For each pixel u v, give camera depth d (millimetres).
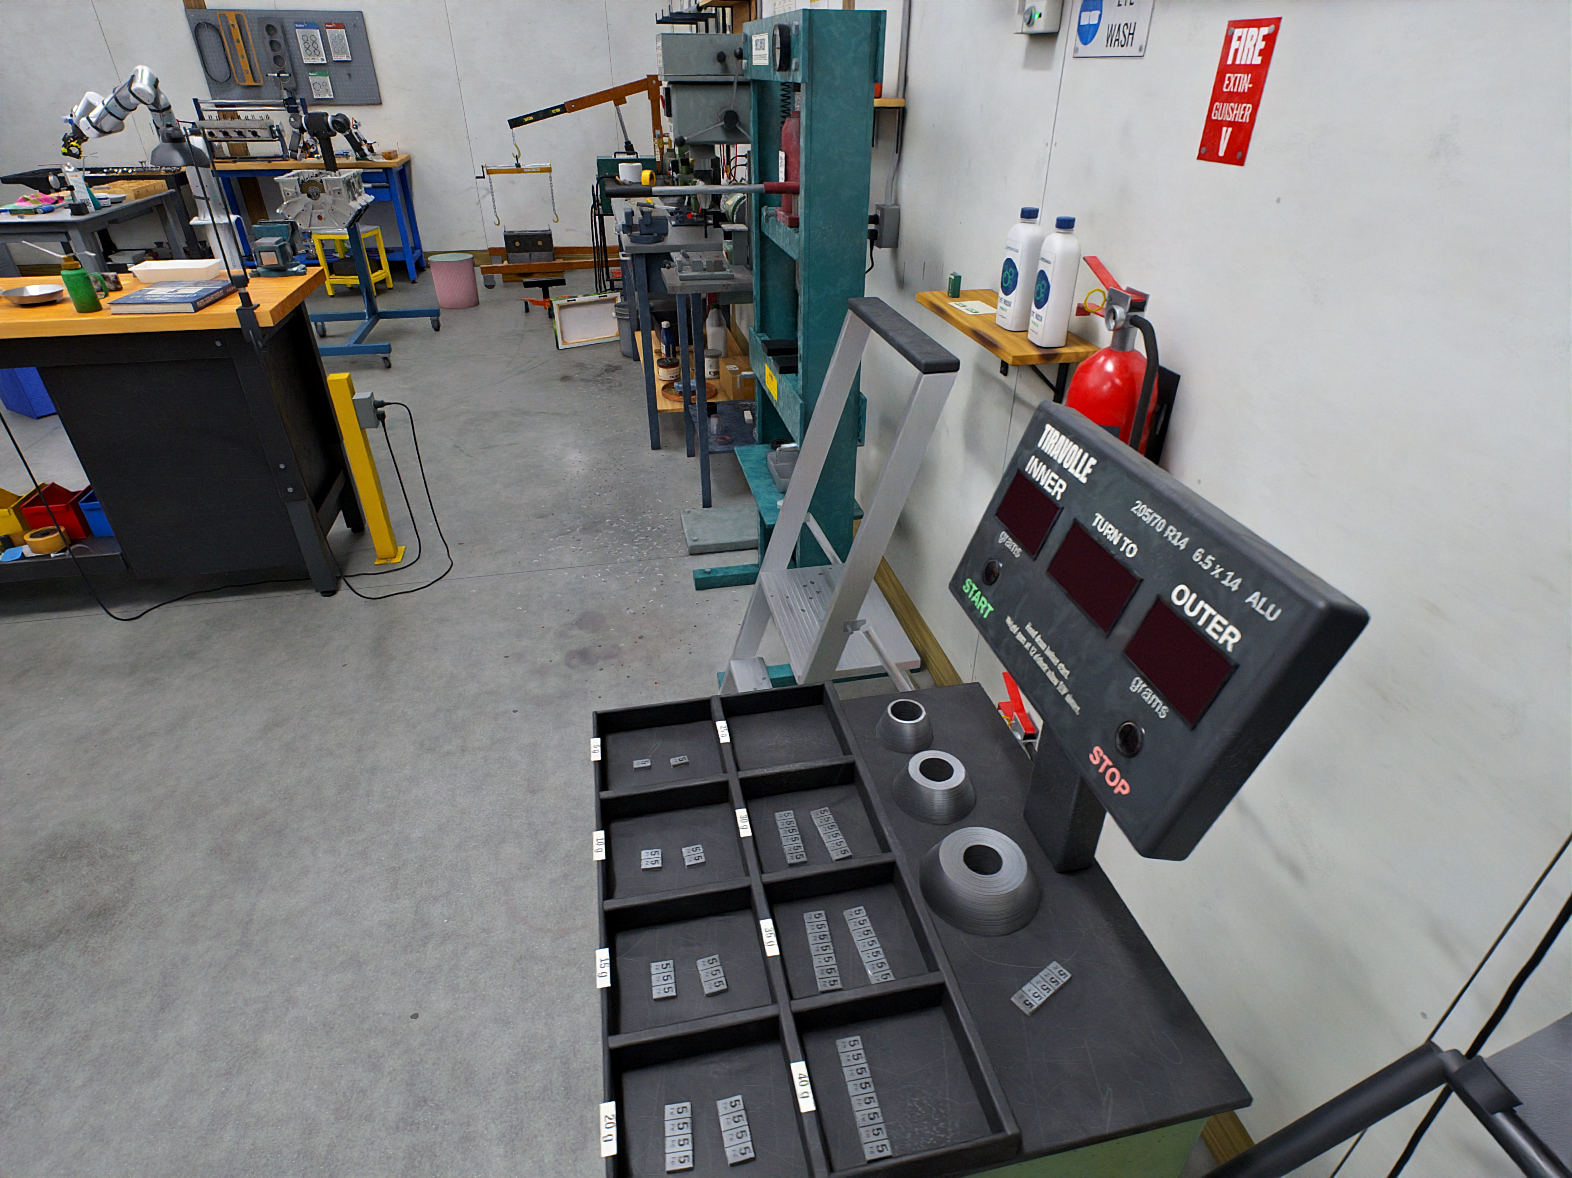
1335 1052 1111
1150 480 659
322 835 1985
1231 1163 742
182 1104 1471
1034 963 756
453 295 6227
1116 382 1226
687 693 2440
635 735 1011
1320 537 1044
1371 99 913
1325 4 956
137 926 1774
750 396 4024
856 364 1819
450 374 4944
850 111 1716
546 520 3363
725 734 961
